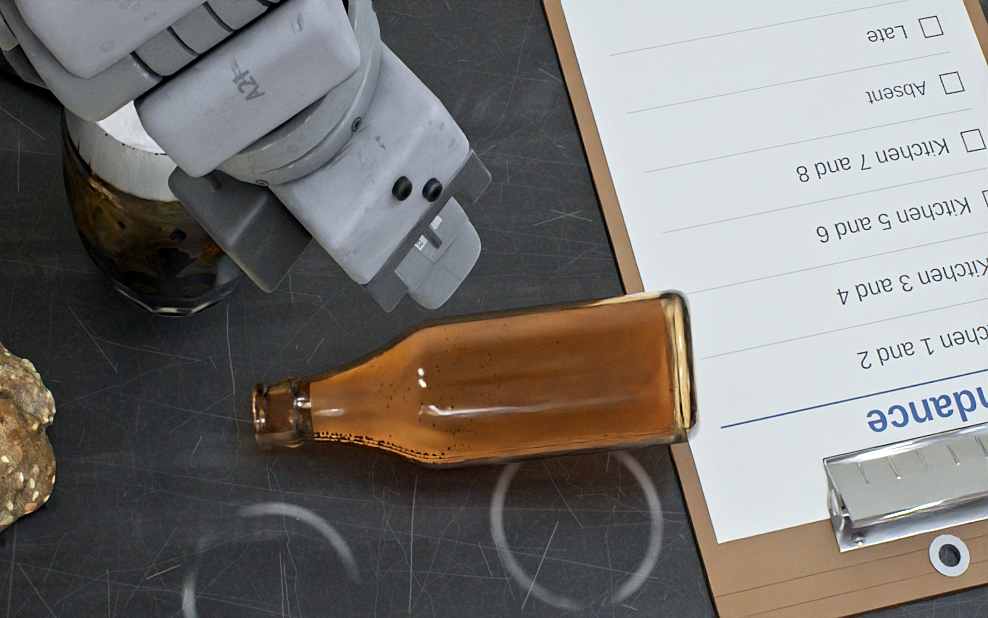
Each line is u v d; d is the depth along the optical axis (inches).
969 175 52.96
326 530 48.10
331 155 30.84
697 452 49.31
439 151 31.15
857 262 51.70
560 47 53.80
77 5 26.49
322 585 47.54
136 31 27.08
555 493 48.84
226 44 28.55
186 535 47.82
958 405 50.26
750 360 50.40
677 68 53.71
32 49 27.35
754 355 50.46
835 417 49.92
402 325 50.38
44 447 47.89
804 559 48.42
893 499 48.58
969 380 50.56
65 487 48.11
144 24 27.05
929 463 49.27
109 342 49.69
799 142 53.03
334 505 48.36
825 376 50.35
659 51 53.89
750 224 51.95
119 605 47.04
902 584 48.33
